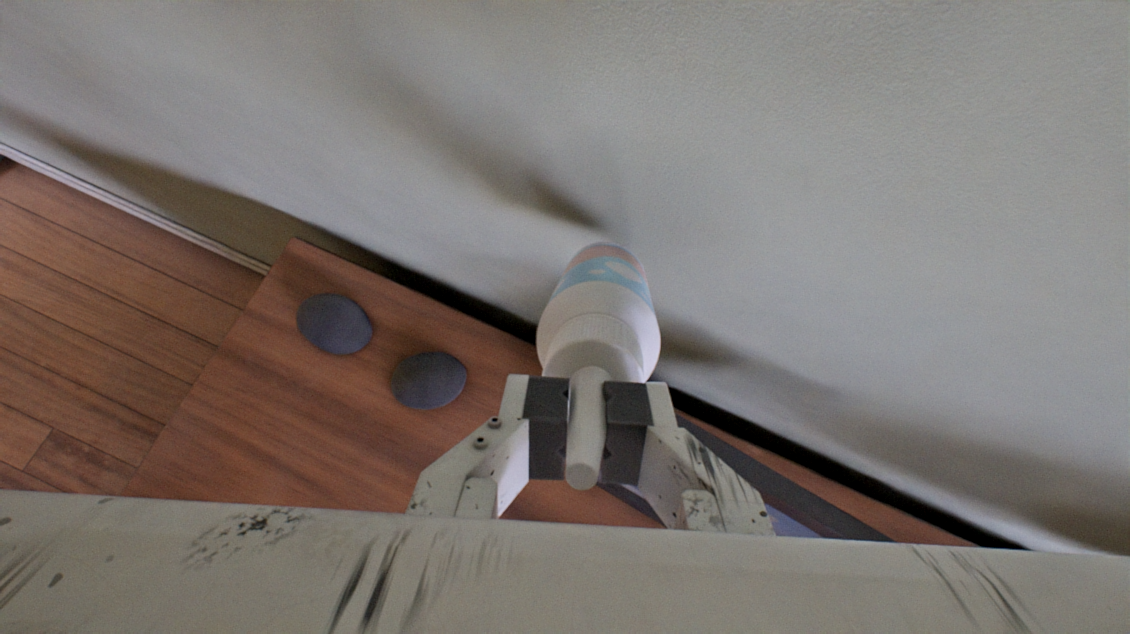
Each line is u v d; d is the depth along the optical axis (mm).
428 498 79
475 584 59
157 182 719
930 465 376
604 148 182
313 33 194
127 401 1190
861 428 364
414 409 470
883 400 294
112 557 60
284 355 475
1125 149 104
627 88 149
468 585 59
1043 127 107
